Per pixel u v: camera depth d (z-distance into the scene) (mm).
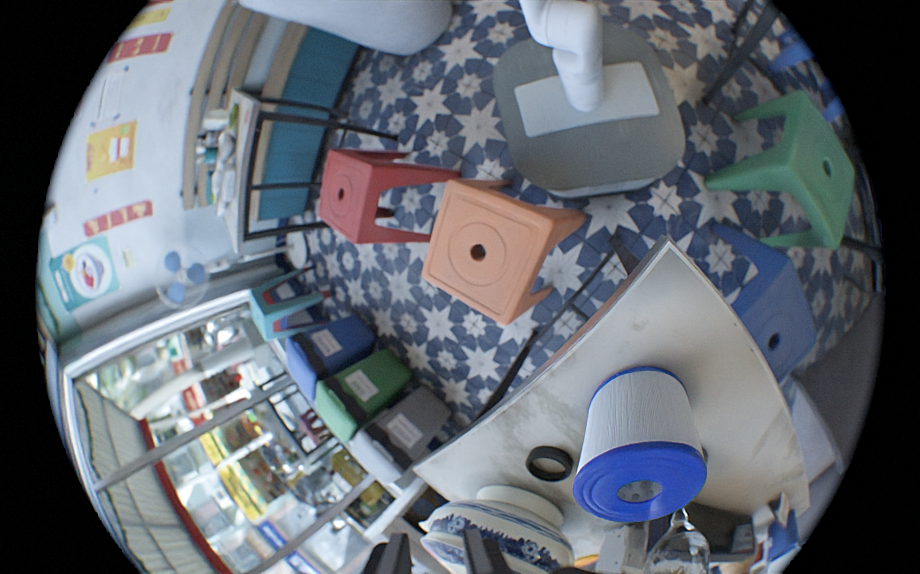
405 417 1250
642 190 666
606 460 126
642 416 138
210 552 669
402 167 750
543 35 233
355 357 1484
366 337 1538
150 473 714
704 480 88
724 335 143
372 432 1085
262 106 983
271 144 1059
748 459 124
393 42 758
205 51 428
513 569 175
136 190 563
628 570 156
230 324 4322
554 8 186
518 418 280
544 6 190
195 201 1044
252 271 1827
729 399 144
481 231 553
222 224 1351
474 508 267
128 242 640
